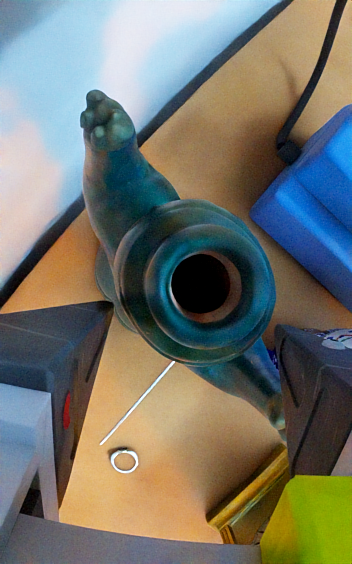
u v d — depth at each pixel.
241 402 0.298
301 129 0.303
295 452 0.082
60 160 0.231
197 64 0.301
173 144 0.297
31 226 0.272
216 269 0.140
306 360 0.087
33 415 0.054
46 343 0.068
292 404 0.091
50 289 0.290
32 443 0.053
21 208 0.233
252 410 0.299
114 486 0.292
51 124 0.186
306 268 0.288
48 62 0.142
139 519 0.293
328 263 0.248
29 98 0.151
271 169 0.301
